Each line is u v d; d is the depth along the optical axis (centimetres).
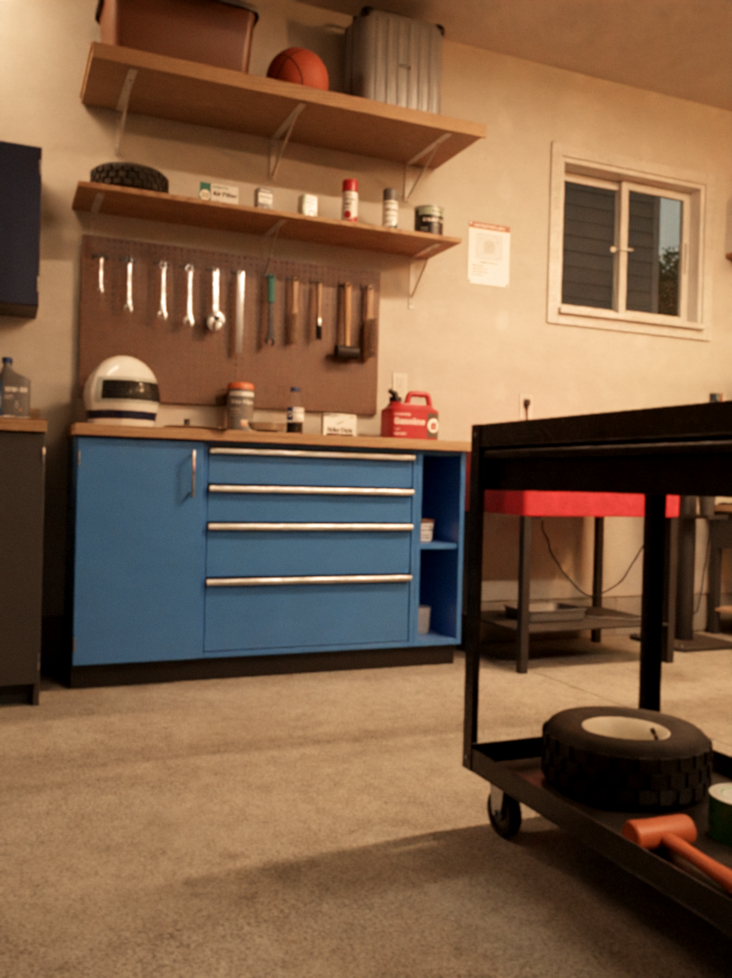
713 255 448.4
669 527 365.5
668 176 434.4
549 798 157.2
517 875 163.5
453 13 364.1
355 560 331.2
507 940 140.1
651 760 159.6
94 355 327.7
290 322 354.2
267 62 354.4
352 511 330.3
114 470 293.6
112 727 252.0
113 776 211.2
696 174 441.4
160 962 131.1
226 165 348.5
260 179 354.1
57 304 324.6
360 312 369.6
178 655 303.1
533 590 409.1
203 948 135.3
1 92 315.8
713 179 445.8
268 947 136.1
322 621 326.4
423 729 258.4
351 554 330.5
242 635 314.4
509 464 176.7
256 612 316.3
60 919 143.0
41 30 320.7
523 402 404.5
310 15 361.2
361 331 369.9
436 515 366.5
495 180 397.1
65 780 207.6
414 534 340.3
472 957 134.8
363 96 343.4
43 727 250.2
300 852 171.0
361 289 369.6
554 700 297.4
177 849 170.9
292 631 321.8
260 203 333.3
